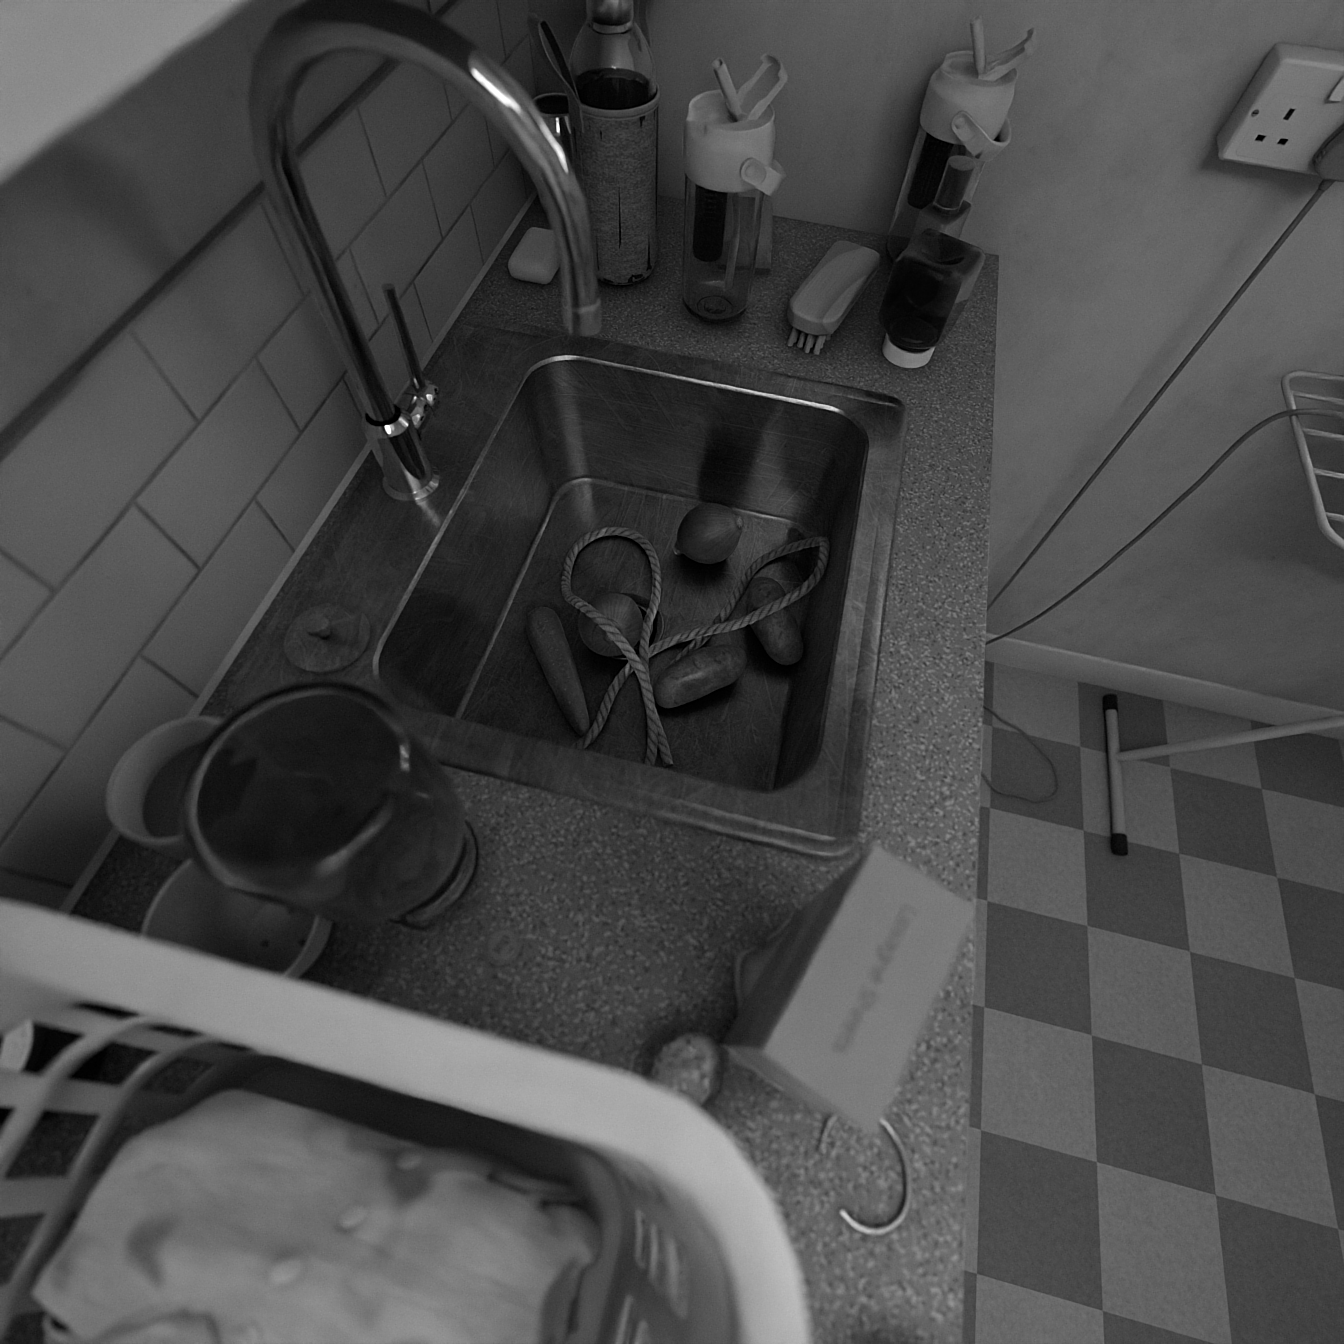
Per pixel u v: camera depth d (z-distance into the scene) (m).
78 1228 0.287
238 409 0.510
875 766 0.537
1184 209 0.800
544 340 0.760
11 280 0.357
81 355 0.399
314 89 0.521
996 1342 1.062
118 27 0.159
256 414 0.528
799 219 0.909
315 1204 0.296
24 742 0.410
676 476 0.857
